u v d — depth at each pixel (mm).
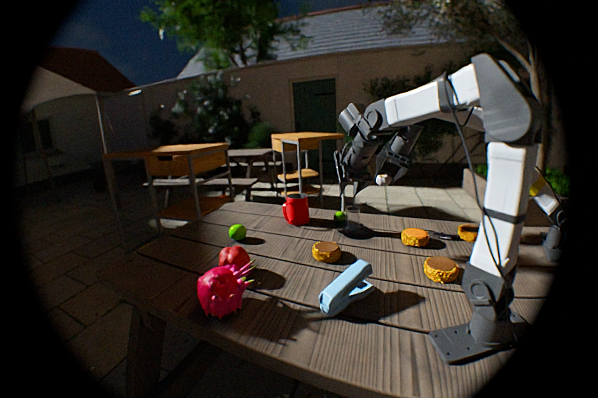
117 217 2175
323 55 4430
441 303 480
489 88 293
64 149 5955
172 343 1252
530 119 255
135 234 2721
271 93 4977
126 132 6643
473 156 4032
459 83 343
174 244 829
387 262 651
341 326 452
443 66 3858
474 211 2752
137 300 570
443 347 366
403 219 918
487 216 340
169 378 659
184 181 3248
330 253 665
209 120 5519
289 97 4914
